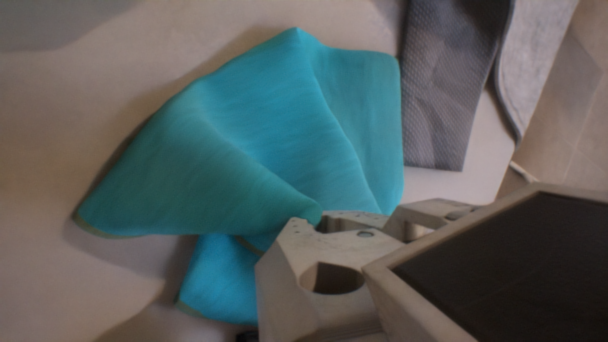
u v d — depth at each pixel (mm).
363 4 190
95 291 150
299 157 160
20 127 137
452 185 222
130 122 151
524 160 1564
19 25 135
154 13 152
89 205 139
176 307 163
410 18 196
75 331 148
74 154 144
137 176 136
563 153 1662
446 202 98
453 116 207
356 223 121
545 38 239
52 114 140
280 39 154
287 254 73
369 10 192
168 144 135
